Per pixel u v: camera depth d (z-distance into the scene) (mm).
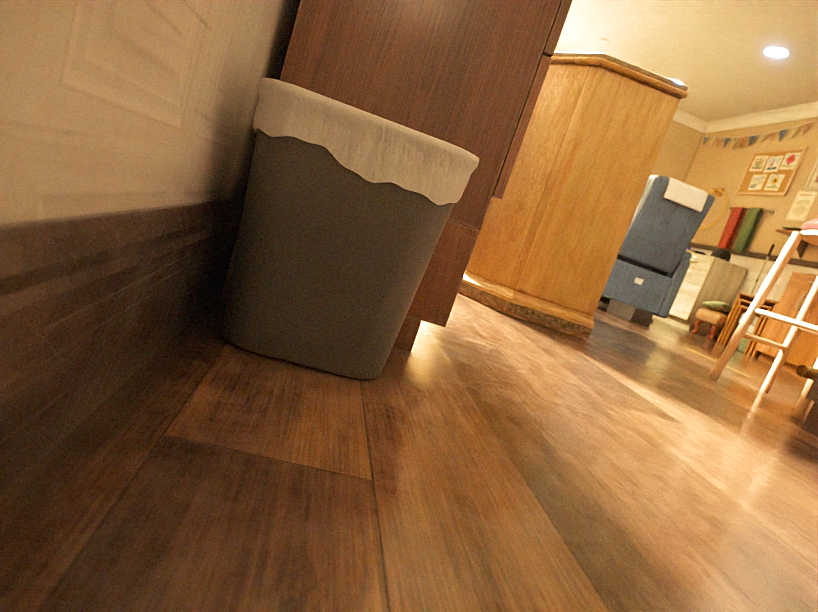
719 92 5553
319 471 441
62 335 319
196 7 435
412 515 422
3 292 250
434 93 824
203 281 702
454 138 845
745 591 481
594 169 1781
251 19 625
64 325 318
